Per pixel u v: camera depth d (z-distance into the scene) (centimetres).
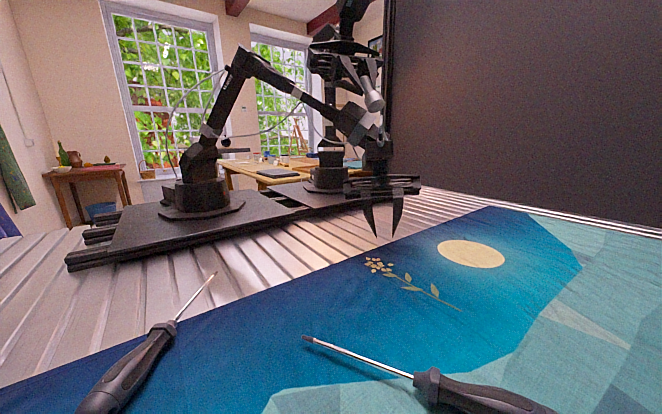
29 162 220.9
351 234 60.4
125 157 327.9
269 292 38.5
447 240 56.2
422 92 107.3
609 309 33.9
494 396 20.0
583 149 70.1
